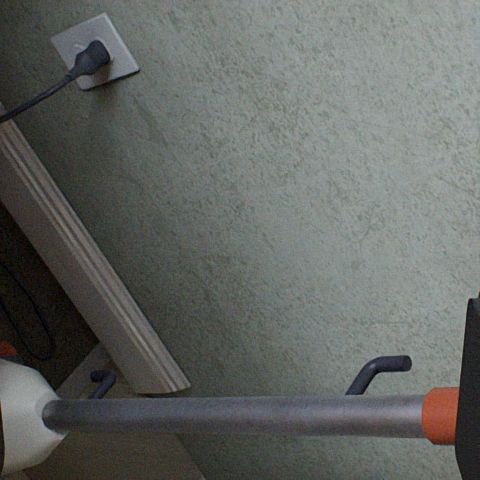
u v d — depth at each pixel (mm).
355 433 639
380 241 1132
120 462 1581
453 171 1016
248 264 1285
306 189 1145
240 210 1229
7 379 899
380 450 1378
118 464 1578
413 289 1151
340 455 1438
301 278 1245
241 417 705
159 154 1246
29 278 1499
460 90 952
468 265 1083
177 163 1238
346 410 640
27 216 1466
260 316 1338
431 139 1006
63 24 1195
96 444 1553
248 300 1331
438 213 1061
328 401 655
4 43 1276
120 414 801
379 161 1060
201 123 1171
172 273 1386
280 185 1164
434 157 1018
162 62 1144
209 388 1517
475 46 914
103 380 879
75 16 1175
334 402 651
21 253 1493
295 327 1312
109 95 1229
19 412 878
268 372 1408
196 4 1064
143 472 1610
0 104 1356
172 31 1106
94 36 1170
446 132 991
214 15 1060
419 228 1088
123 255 1423
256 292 1311
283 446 1505
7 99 1345
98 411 822
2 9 1237
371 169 1073
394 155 1044
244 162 1173
